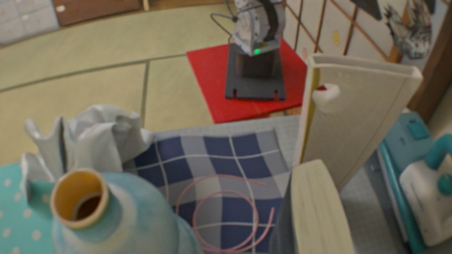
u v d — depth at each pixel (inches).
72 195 7.11
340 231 7.48
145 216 7.58
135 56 79.88
